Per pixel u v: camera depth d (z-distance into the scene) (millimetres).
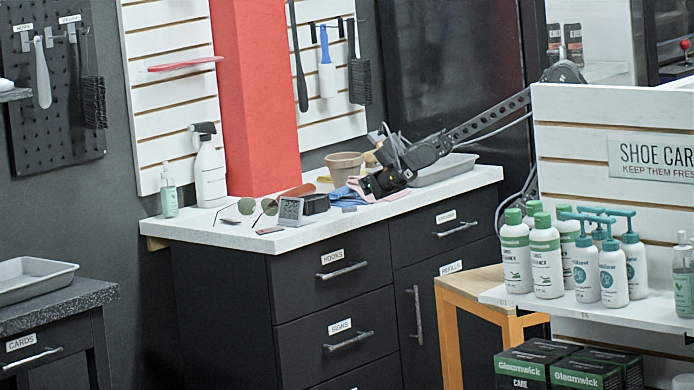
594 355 3323
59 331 3998
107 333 4646
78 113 4541
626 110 3344
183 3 4795
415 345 4746
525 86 4977
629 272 3206
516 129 5018
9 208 4414
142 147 4698
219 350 4550
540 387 3318
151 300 4753
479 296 3364
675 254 3064
